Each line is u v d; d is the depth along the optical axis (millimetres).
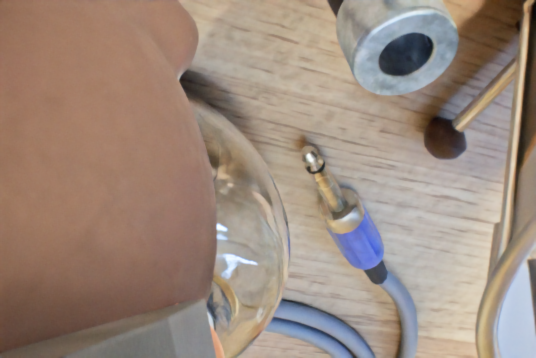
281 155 366
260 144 360
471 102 361
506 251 256
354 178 383
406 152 380
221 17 320
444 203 405
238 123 351
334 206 376
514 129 297
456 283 442
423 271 431
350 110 359
